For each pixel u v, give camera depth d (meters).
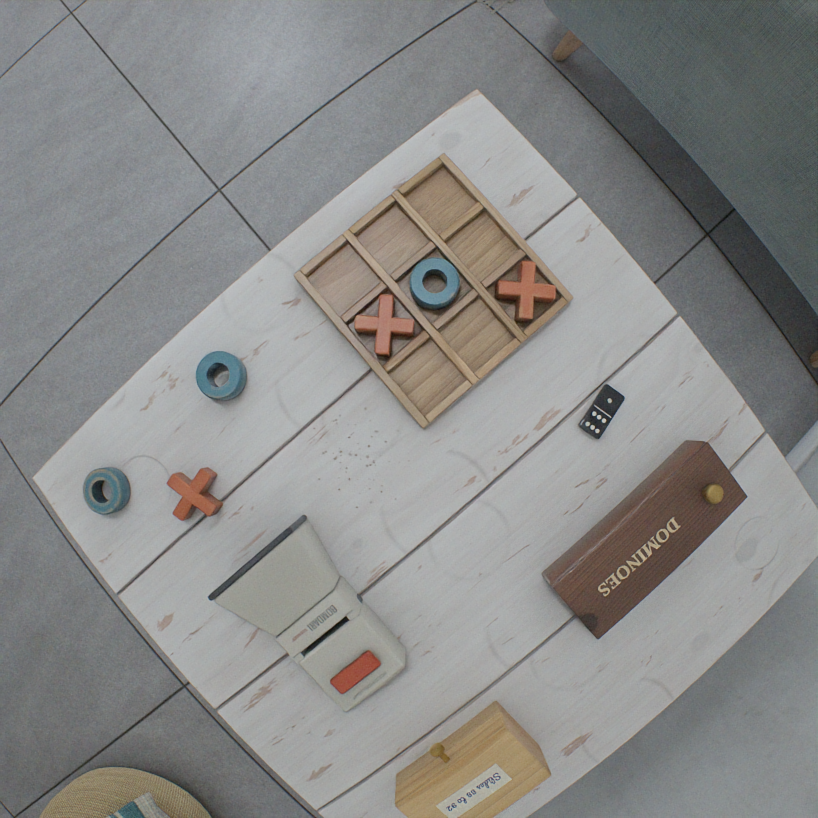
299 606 0.542
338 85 1.074
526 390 0.608
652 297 0.611
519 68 1.077
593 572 0.556
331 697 0.543
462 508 0.612
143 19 1.078
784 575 0.604
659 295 0.612
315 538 0.582
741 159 0.767
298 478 0.605
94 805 0.839
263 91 1.073
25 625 1.041
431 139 0.615
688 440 0.598
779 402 1.061
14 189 1.066
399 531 0.603
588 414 0.600
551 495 0.605
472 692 0.599
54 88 1.073
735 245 1.069
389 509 0.604
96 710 1.037
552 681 0.600
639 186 1.071
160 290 1.061
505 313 0.592
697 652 0.601
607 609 0.555
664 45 0.723
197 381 0.583
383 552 0.603
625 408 0.608
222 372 0.607
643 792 0.636
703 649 0.601
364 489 0.605
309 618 0.545
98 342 1.058
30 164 1.068
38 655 1.039
